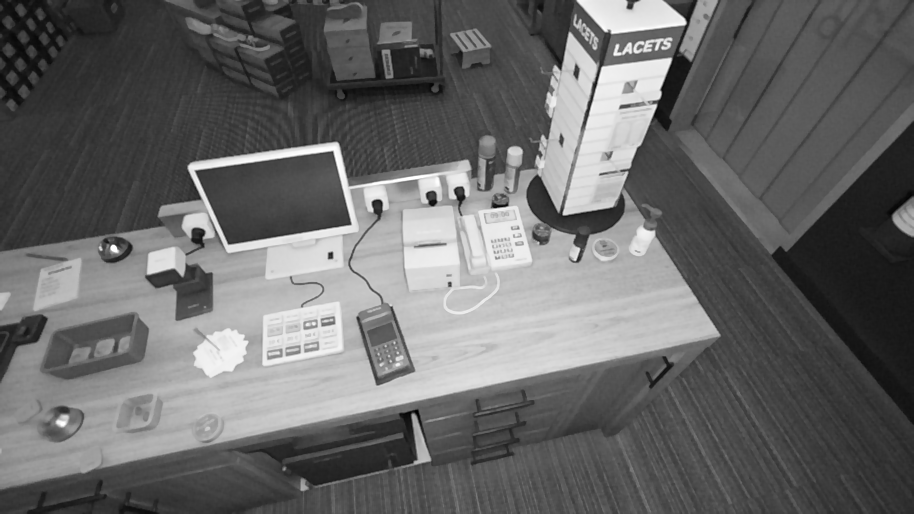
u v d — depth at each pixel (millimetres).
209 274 1214
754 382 1945
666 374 1267
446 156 2948
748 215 2569
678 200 2655
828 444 1780
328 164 1050
